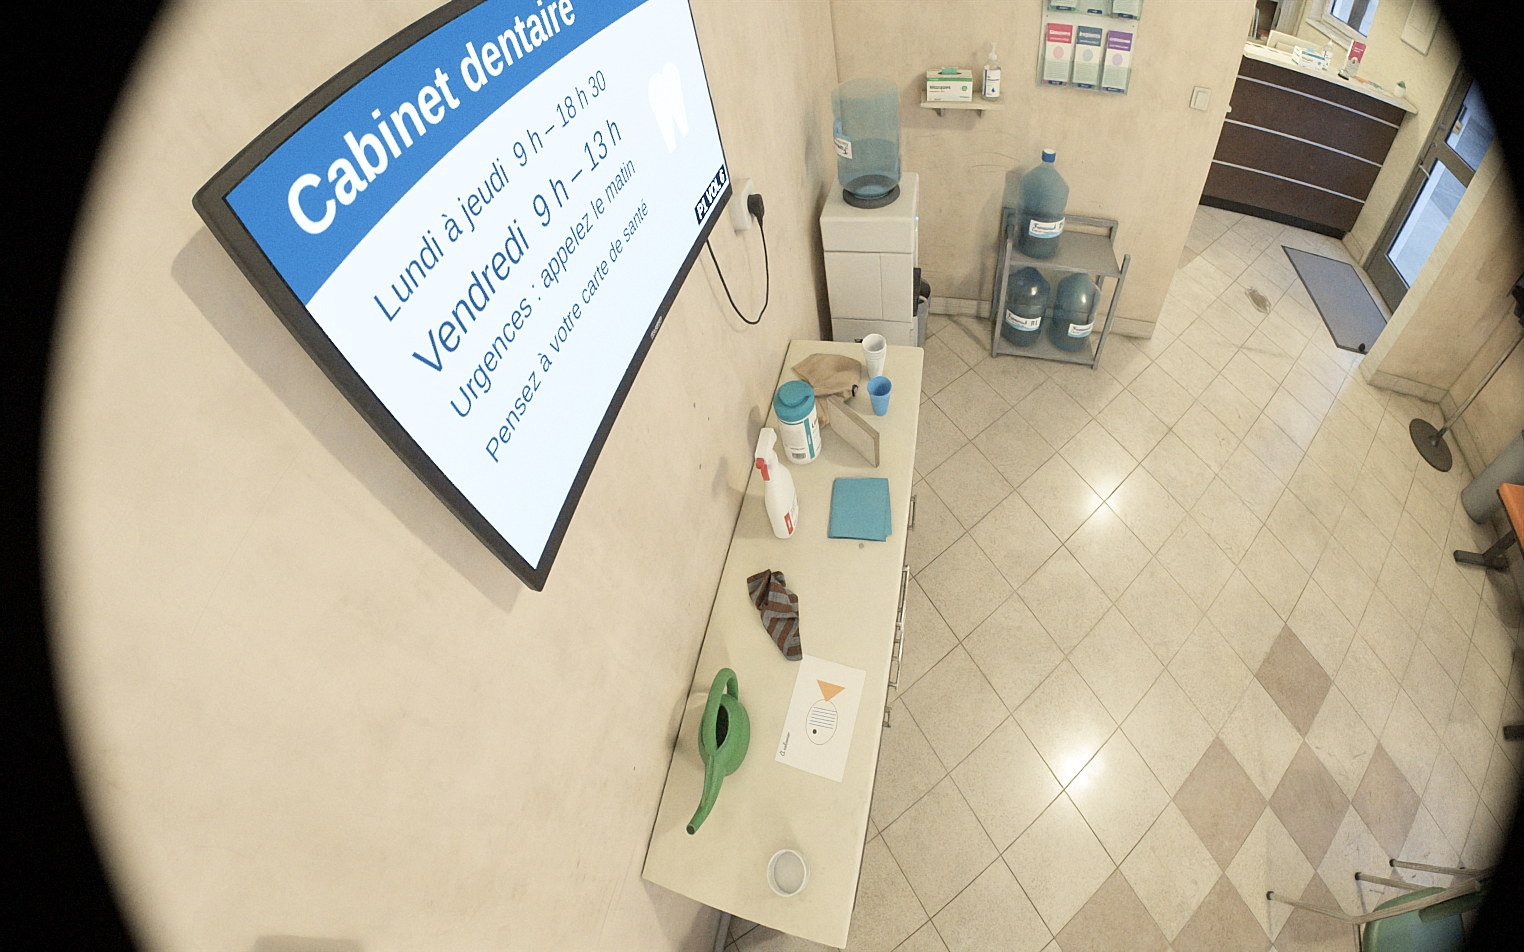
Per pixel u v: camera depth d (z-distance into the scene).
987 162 2.018
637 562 0.849
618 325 0.615
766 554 1.228
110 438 0.160
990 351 2.510
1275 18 2.734
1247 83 2.232
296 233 0.229
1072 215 2.052
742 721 0.974
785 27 1.246
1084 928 1.257
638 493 0.835
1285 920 1.071
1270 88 2.180
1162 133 1.646
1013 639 1.779
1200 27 1.297
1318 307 2.318
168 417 0.198
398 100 0.278
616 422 0.753
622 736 0.829
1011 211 2.129
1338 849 1.109
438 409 0.370
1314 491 1.773
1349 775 1.207
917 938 1.352
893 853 1.497
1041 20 1.511
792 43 1.320
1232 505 1.841
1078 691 1.635
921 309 2.403
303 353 0.294
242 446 0.253
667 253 0.707
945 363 2.515
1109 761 1.493
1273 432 1.969
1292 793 1.255
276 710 0.281
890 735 1.694
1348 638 1.435
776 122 1.274
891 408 1.390
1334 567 1.586
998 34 1.603
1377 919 0.697
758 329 1.319
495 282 0.412
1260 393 2.094
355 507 0.356
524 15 0.372
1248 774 1.337
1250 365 2.192
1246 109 2.347
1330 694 1.364
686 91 0.684
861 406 1.411
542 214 0.456
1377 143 2.012
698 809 0.871
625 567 0.813
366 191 0.272
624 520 0.800
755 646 1.116
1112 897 1.281
